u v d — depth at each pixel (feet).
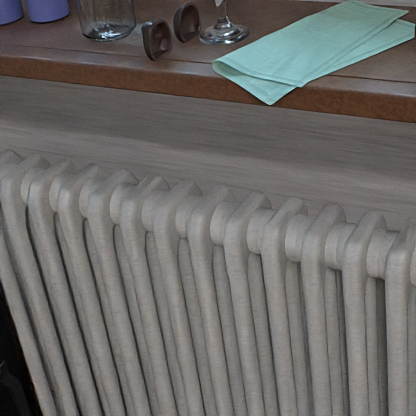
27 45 3.395
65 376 4.705
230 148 4.162
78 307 4.488
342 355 3.943
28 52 3.326
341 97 2.715
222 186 3.770
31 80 4.568
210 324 3.863
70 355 4.536
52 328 4.534
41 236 4.109
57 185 4.044
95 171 4.066
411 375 3.632
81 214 4.014
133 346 4.274
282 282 3.554
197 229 3.613
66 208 3.932
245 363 3.882
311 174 4.011
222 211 3.656
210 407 4.400
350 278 3.328
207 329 3.885
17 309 4.548
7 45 3.421
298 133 3.926
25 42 3.424
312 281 3.433
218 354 3.958
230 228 3.539
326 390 3.746
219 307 3.971
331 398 3.802
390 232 3.360
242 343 3.821
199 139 4.225
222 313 3.982
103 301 4.360
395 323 3.340
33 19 3.597
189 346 4.051
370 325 3.596
